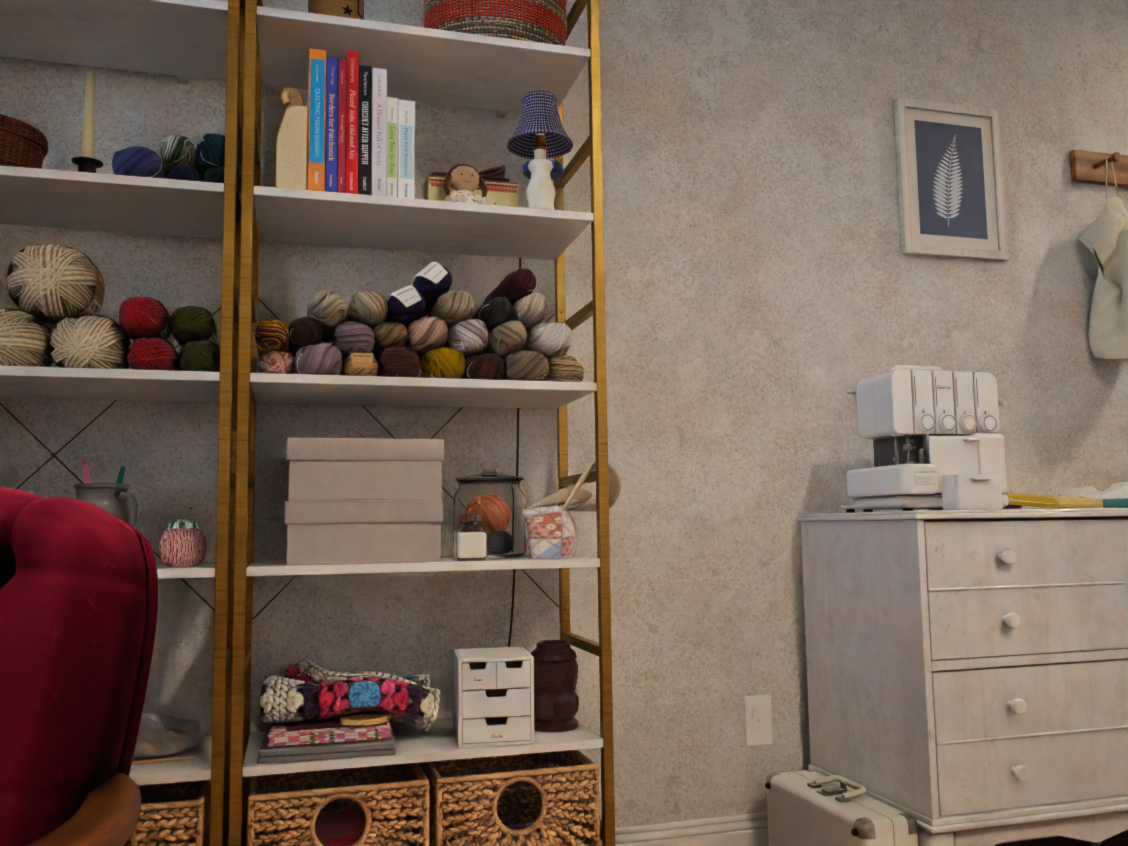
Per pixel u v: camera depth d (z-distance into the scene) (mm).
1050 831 1877
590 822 1768
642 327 2268
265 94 2079
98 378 1615
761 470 2317
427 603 2064
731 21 2421
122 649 677
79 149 1962
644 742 2166
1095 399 2618
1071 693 1921
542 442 2172
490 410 2146
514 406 2073
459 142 2189
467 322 1826
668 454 2254
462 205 1813
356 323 1786
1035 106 2664
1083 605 1951
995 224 2568
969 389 2040
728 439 2301
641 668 2182
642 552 2211
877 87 2524
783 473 2332
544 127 1887
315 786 1893
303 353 1745
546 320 2204
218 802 1591
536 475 2160
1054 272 2624
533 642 2119
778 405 2347
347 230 1924
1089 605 1955
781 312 2376
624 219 2284
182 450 1958
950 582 1869
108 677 665
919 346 2478
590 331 2231
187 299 1991
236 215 1888
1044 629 1919
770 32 2450
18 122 1672
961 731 1842
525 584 2127
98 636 663
